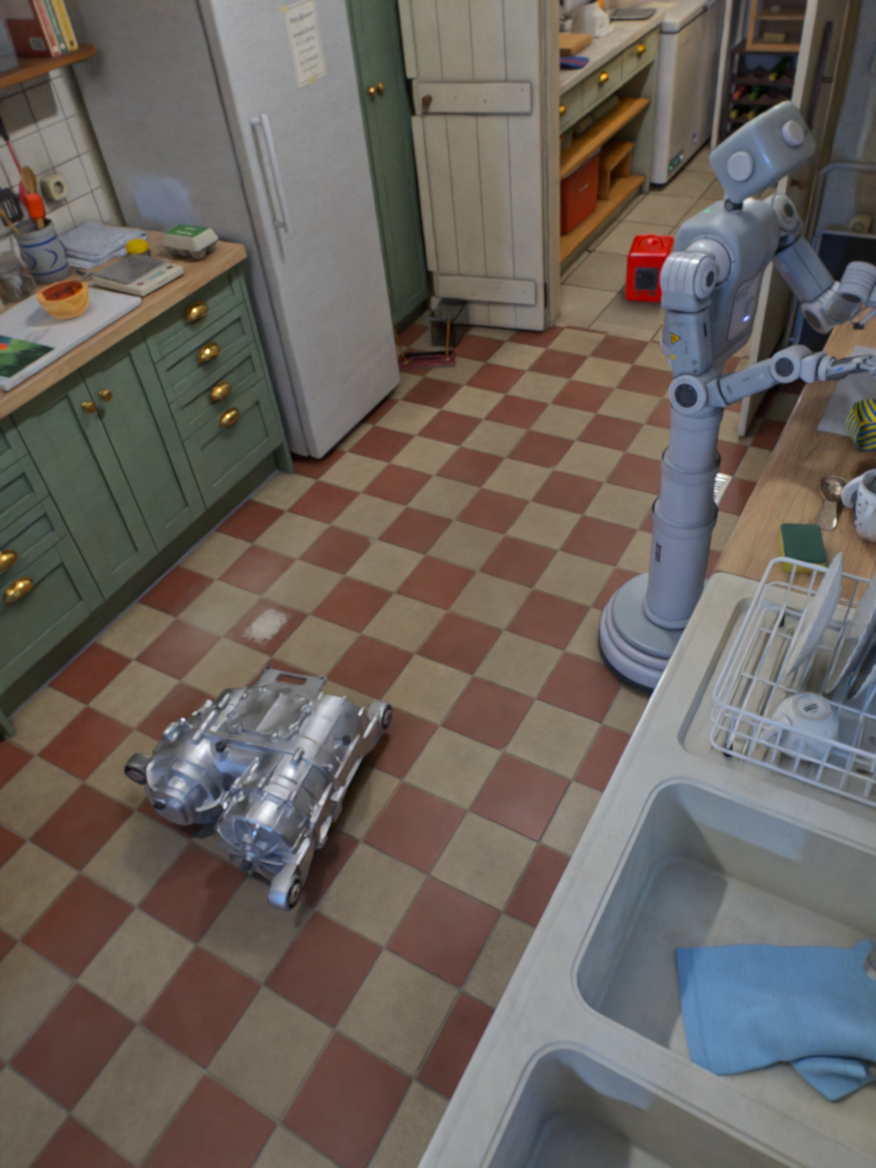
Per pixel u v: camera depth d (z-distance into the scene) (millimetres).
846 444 1707
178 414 2770
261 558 3032
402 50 3437
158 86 2600
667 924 1245
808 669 1248
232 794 2053
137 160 2835
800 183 2634
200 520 3096
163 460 2781
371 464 3369
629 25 4240
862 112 2835
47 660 2678
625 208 4889
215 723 2234
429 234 3821
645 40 4357
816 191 2985
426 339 4040
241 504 3264
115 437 2577
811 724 1174
